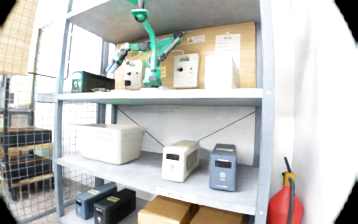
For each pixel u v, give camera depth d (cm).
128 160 95.5
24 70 88.3
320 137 53.8
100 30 111.5
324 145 50.1
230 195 59.3
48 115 184.4
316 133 57.6
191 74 103.4
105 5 83.2
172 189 63.4
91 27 106.9
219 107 107.1
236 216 71.6
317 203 49.6
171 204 81.6
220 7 83.1
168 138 121.1
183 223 72.1
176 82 107.3
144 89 92.1
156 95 66.4
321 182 49.3
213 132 108.2
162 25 104.7
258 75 94.1
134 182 69.7
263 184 50.0
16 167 126.6
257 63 94.4
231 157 61.2
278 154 92.7
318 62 56.0
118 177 73.2
